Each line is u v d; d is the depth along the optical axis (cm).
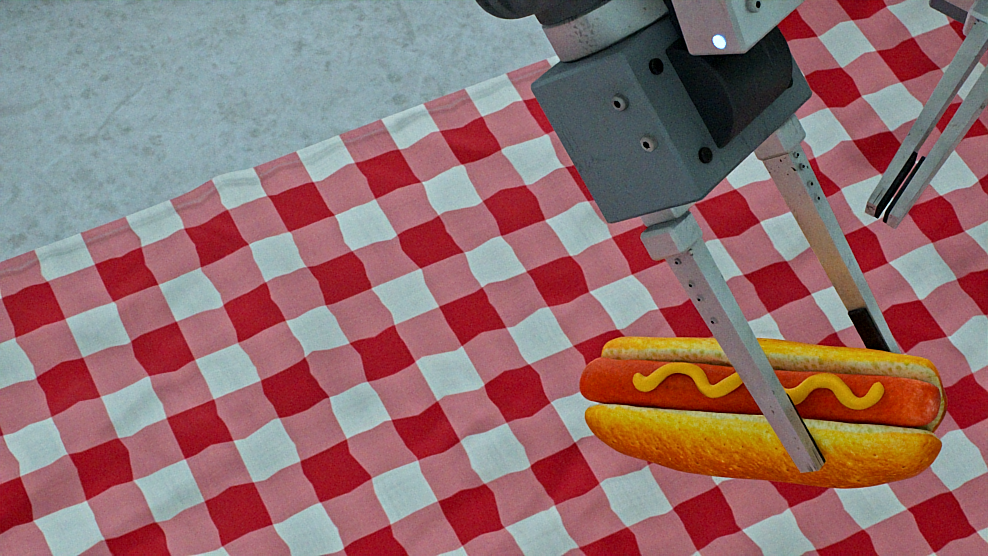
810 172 78.8
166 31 107.1
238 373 95.1
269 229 99.6
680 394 80.4
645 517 91.6
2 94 104.1
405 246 99.7
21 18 107.1
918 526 92.0
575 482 92.5
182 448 92.6
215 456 92.5
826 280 99.6
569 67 73.4
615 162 73.9
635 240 100.5
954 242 101.3
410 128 103.9
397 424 93.8
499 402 94.8
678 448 80.6
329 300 97.6
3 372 94.5
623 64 70.9
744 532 91.4
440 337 96.7
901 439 76.0
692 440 80.1
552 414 94.5
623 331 97.4
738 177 103.0
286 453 92.7
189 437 93.0
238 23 107.6
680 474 93.0
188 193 100.9
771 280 99.5
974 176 103.8
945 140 84.2
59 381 94.4
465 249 99.7
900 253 100.6
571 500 92.0
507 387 95.3
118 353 95.4
